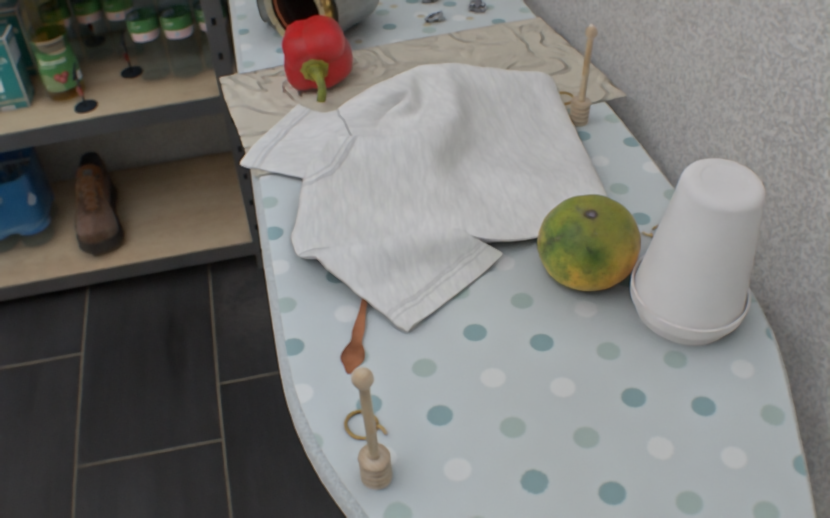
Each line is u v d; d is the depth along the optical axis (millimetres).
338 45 757
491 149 706
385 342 555
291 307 581
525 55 858
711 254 492
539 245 585
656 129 796
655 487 464
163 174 2000
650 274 538
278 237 640
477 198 652
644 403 511
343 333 562
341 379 531
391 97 744
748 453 479
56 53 1444
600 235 550
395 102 747
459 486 468
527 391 521
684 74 719
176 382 1606
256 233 1785
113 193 1895
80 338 1697
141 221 1860
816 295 583
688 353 542
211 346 1680
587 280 558
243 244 1799
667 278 522
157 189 1953
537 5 1058
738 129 649
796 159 579
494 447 489
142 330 1715
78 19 1568
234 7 973
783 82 575
